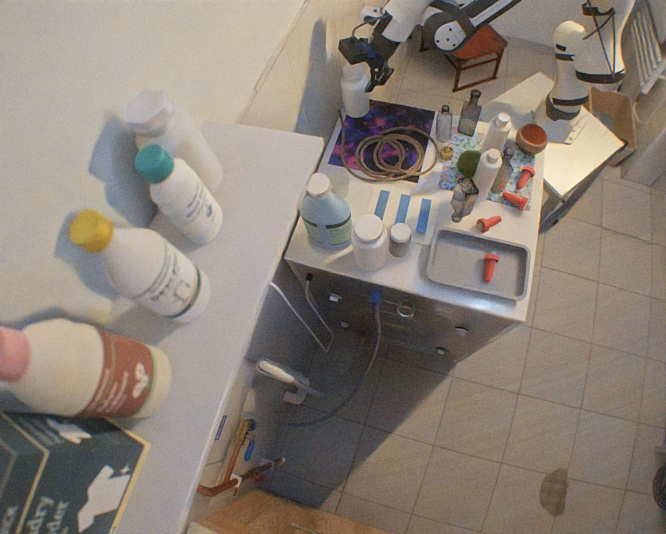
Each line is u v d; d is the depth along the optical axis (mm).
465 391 1592
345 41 885
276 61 757
